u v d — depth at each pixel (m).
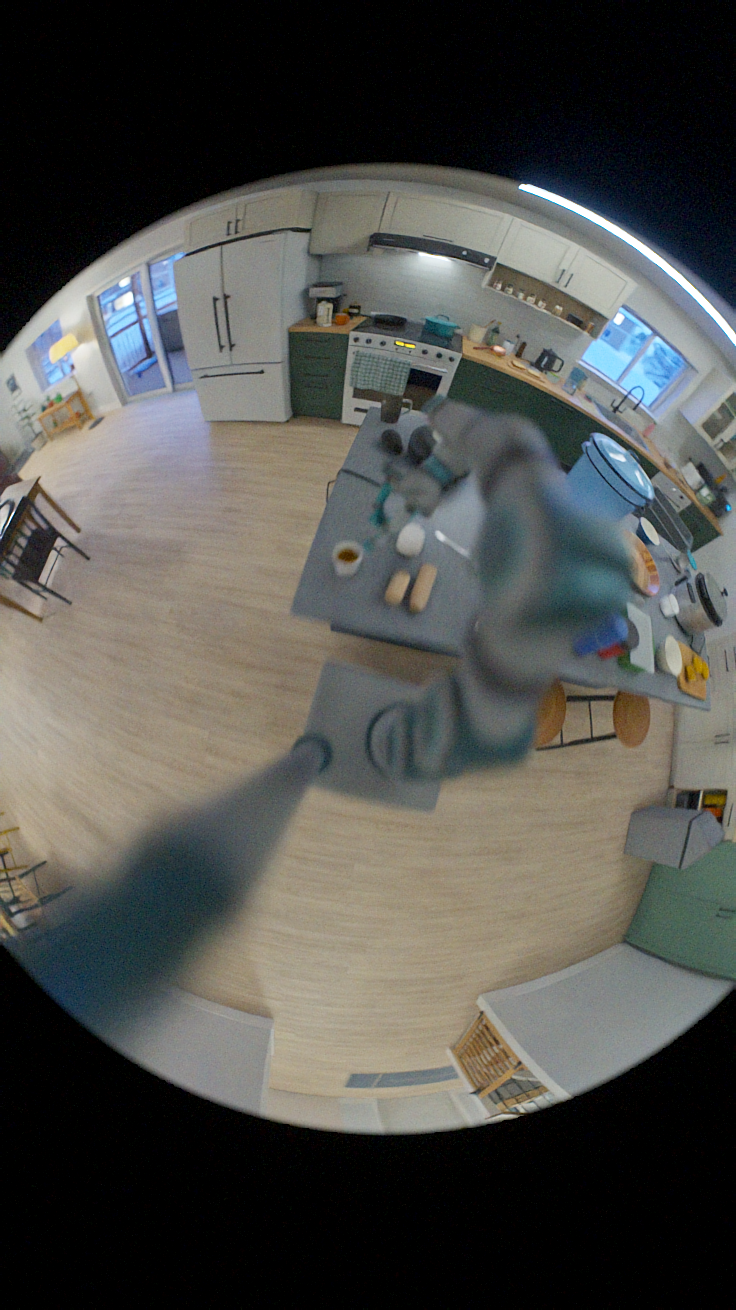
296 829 1.314
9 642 1.091
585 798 1.590
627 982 0.650
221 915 0.054
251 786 0.151
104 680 1.291
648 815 1.426
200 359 1.205
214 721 1.383
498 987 1.103
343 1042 0.780
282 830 0.141
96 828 1.025
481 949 1.217
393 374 1.474
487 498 0.228
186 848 0.065
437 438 0.731
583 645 0.699
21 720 1.009
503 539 0.168
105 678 1.296
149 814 1.162
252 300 0.814
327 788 0.587
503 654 0.207
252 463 1.832
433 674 1.639
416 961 1.154
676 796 1.594
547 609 0.158
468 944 1.224
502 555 0.170
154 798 1.198
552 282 0.607
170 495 1.666
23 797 0.837
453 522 0.797
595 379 1.406
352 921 1.202
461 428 0.272
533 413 1.609
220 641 1.493
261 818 0.121
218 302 0.752
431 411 0.388
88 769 1.123
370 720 0.639
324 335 1.243
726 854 0.770
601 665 0.767
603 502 0.754
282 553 1.680
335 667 0.656
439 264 0.806
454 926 1.260
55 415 1.377
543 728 0.971
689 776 1.500
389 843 1.368
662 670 0.825
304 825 1.327
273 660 1.518
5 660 1.045
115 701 1.281
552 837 1.491
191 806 0.094
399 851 1.362
